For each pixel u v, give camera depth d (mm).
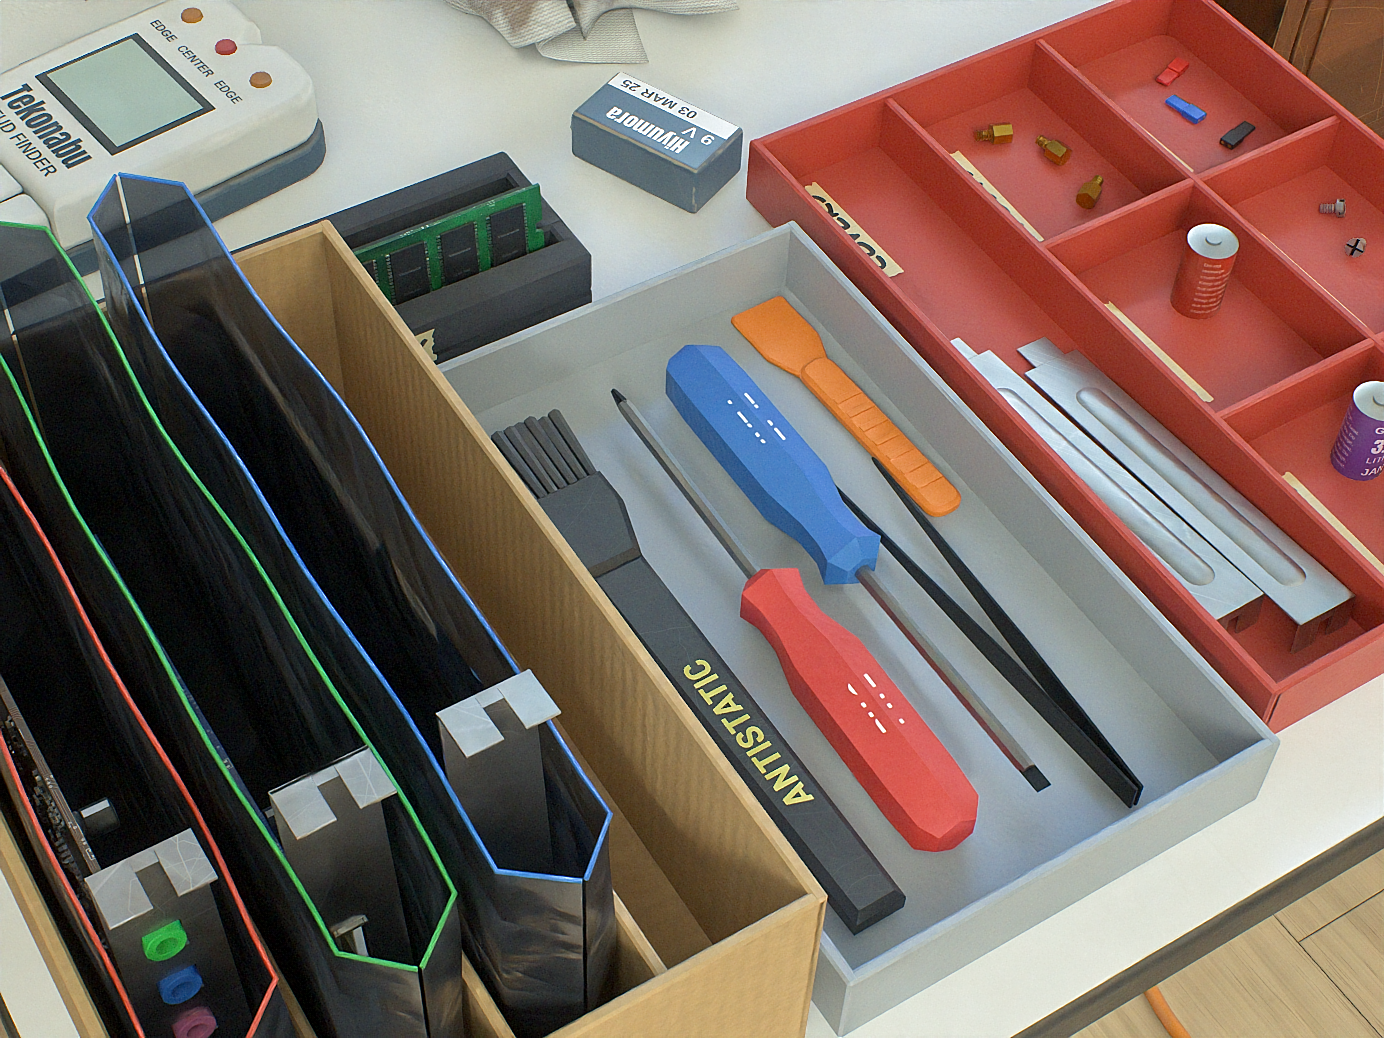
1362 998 1214
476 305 585
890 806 495
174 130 612
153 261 497
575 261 596
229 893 378
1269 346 608
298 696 417
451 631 429
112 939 360
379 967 359
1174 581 527
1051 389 591
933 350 582
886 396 591
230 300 480
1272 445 584
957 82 658
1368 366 591
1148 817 482
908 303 586
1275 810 513
